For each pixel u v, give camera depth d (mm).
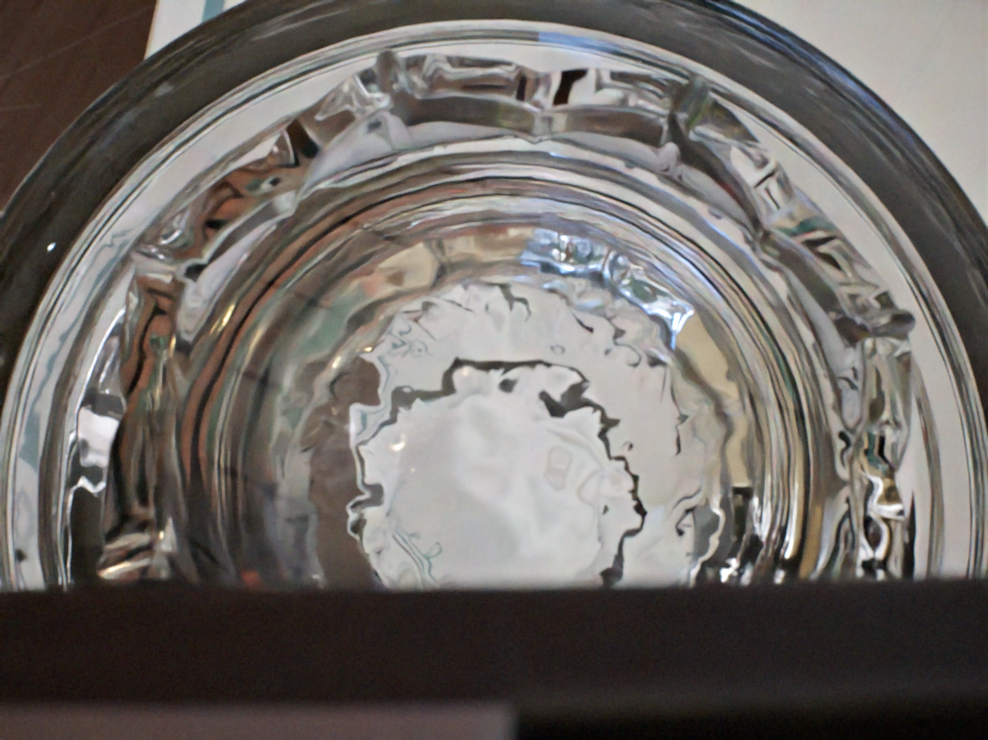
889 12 293
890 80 295
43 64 283
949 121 297
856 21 292
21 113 284
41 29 282
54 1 281
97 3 282
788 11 291
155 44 255
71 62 283
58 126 285
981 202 300
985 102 297
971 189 300
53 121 285
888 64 294
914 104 296
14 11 281
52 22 282
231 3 257
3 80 282
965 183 299
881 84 295
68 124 285
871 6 292
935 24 294
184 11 255
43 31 282
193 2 256
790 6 291
